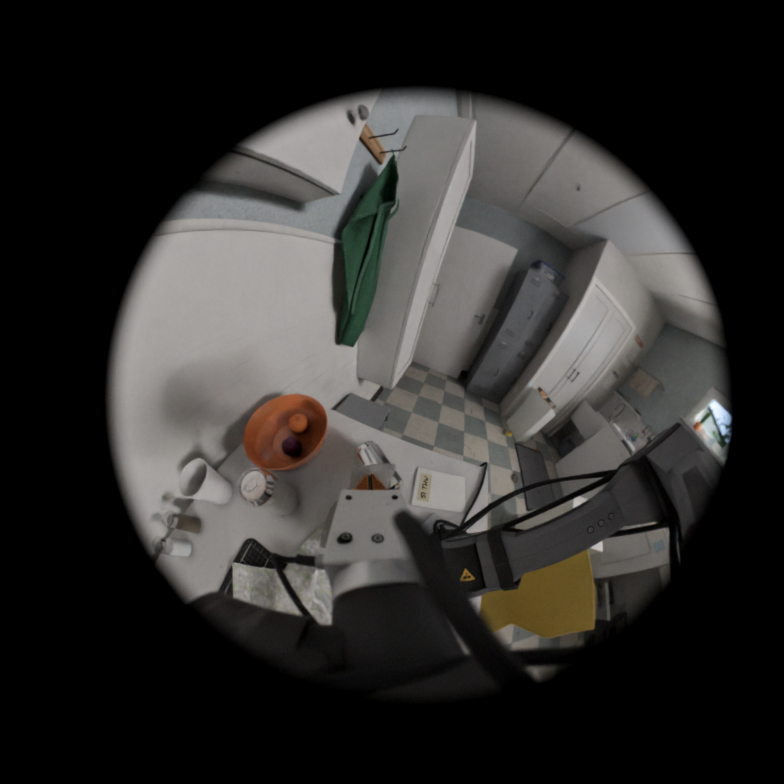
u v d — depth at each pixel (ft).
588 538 0.210
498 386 6.442
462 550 0.428
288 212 0.392
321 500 0.784
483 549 0.406
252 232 0.298
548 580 0.630
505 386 6.340
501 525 0.468
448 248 4.174
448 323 6.119
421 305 2.564
